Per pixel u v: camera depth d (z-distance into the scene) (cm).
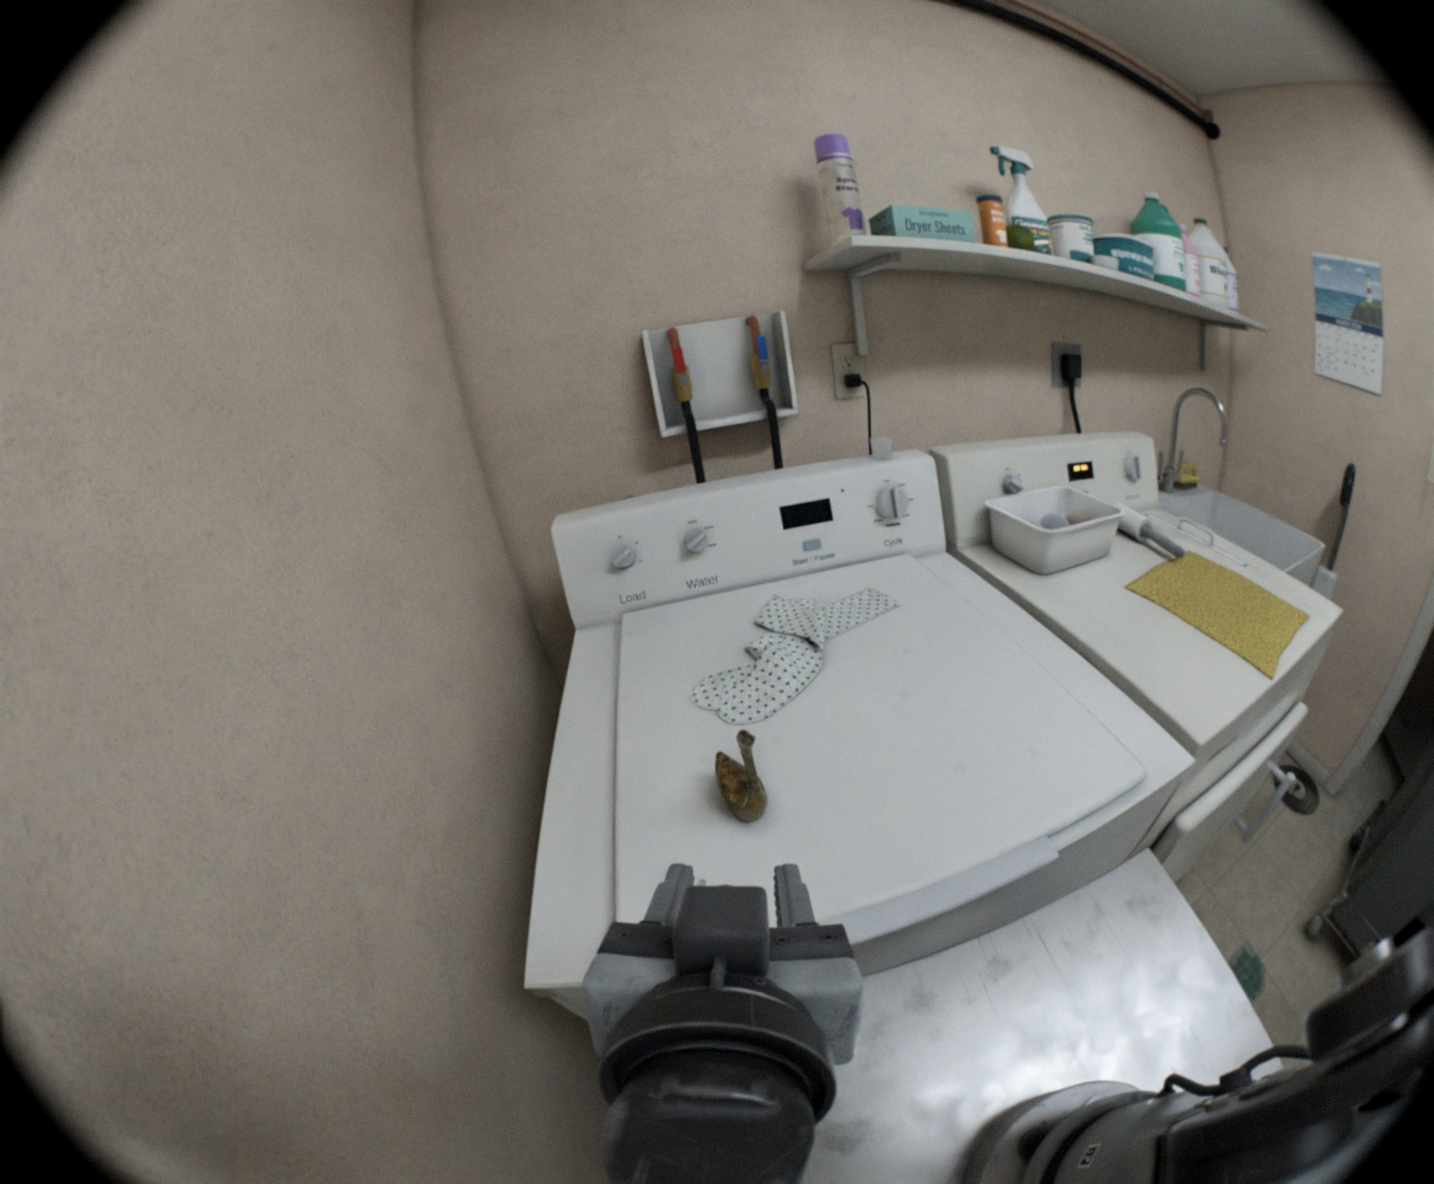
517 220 65.3
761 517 77.9
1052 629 60.2
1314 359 59.4
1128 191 68.9
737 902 12.1
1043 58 49.5
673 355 76.2
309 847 26.6
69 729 8.1
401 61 36.1
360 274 42.8
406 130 46.2
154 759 14.4
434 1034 29.7
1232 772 43.8
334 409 40.1
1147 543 73.2
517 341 76.6
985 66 53.5
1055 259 59.8
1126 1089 12.3
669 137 61.9
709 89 57.1
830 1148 18.0
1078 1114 11.0
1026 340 89.4
